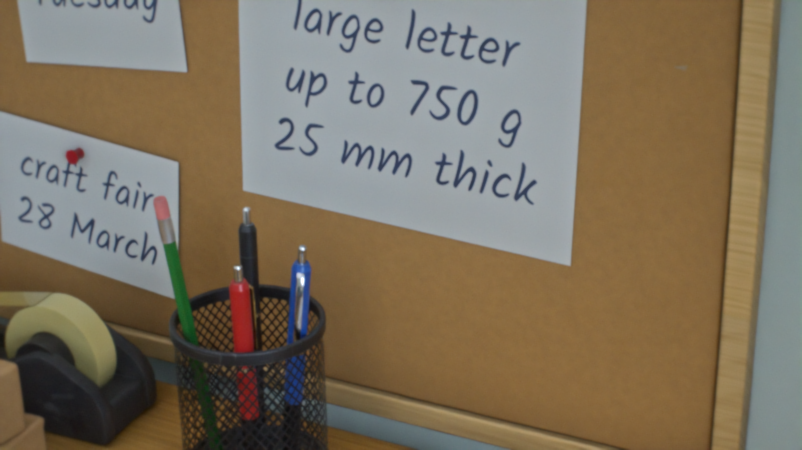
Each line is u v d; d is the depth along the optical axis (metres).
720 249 0.759
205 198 0.901
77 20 0.898
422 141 0.817
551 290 0.813
